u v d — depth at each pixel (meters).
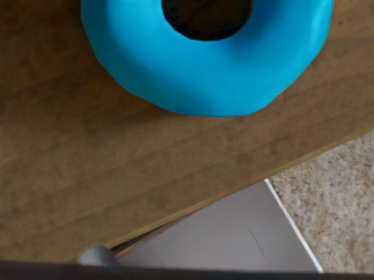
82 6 0.282
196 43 0.281
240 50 0.277
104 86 0.313
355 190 1.117
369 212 1.120
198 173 0.315
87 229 0.319
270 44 0.276
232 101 0.279
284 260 0.466
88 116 0.314
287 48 0.276
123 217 0.318
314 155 0.316
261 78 0.276
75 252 0.320
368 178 1.115
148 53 0.275
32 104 0.315
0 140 0.316
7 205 0.319
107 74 0.313
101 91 0.313
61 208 0.319
